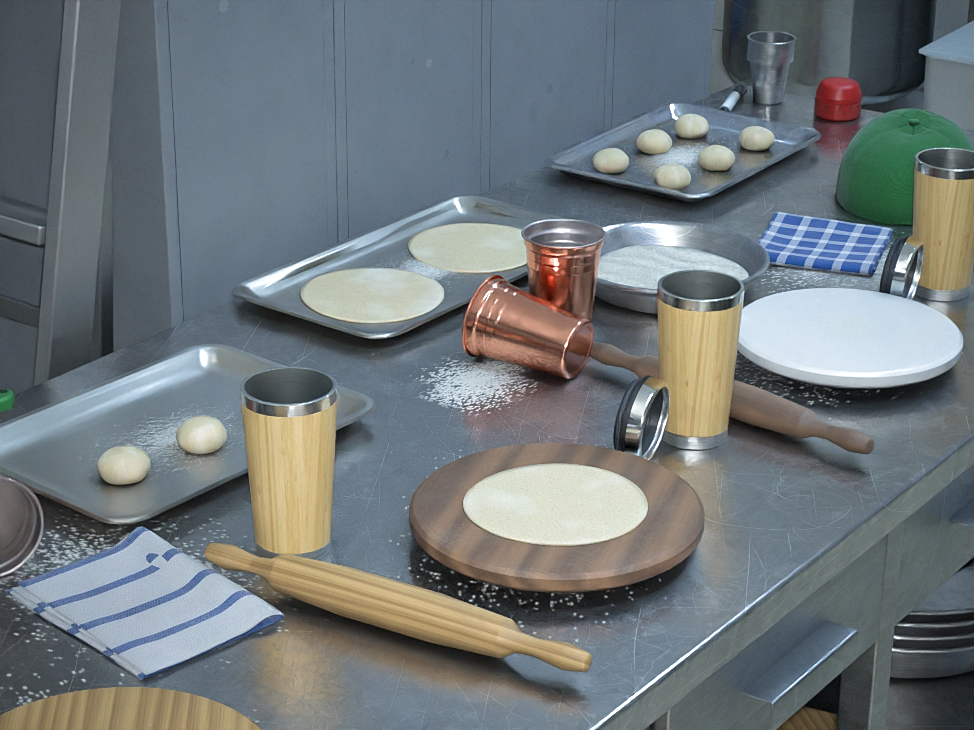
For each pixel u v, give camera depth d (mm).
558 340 2324
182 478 2129
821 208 2874
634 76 3250
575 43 3101
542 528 1968
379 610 1852
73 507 2034
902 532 2179
